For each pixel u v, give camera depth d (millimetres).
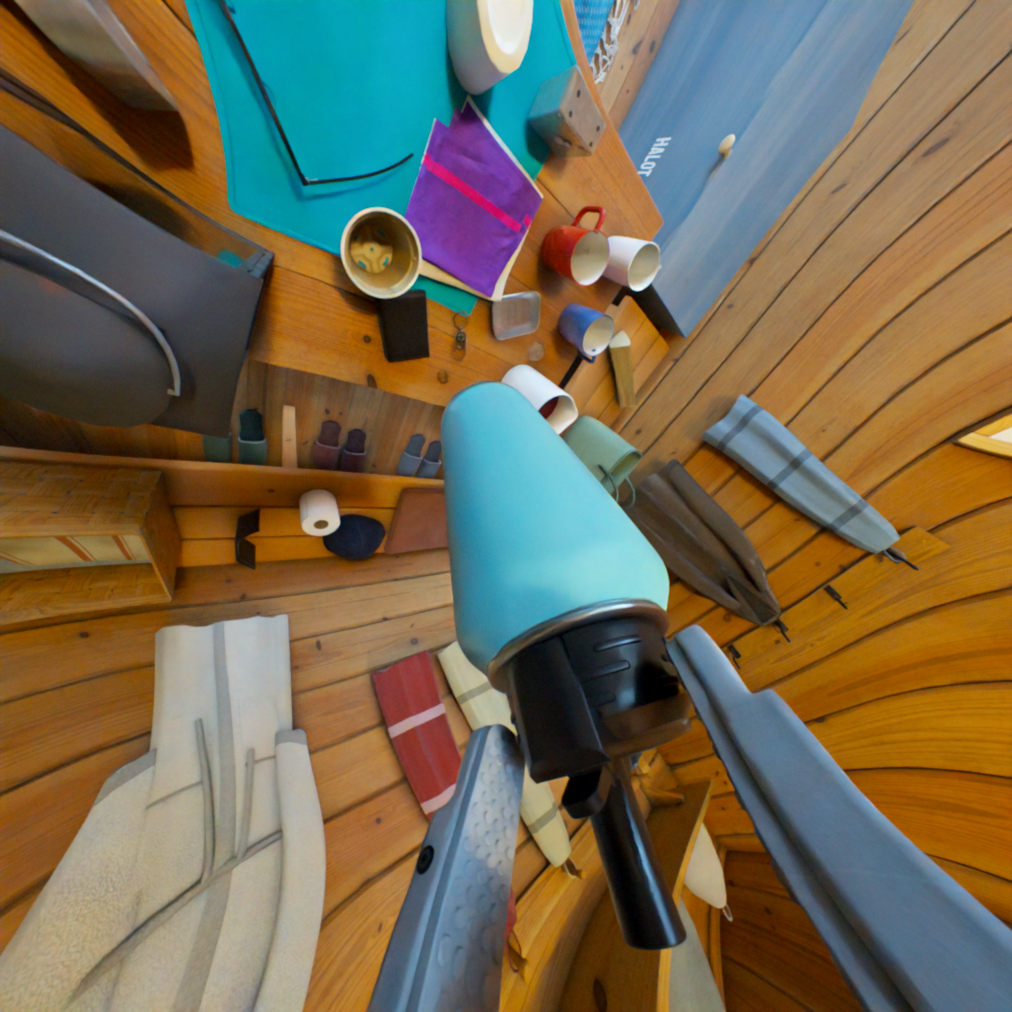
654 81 661
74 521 377
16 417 590
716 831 909
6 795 389
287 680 652
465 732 851
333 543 910
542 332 553
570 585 82
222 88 193
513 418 168
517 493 111
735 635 940
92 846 346
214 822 400
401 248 321
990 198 544
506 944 476
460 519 125
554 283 485
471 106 256
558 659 75
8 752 408
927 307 580
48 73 177
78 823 391
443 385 540
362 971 413
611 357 949
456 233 350
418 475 1524
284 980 341
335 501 833
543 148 315
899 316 609
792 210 754
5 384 107
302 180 225
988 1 583
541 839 654
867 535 630
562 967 517
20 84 166
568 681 70
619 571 84
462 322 466
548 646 78
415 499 991
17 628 488
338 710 725
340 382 1005
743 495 933
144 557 539
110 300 116
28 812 386
